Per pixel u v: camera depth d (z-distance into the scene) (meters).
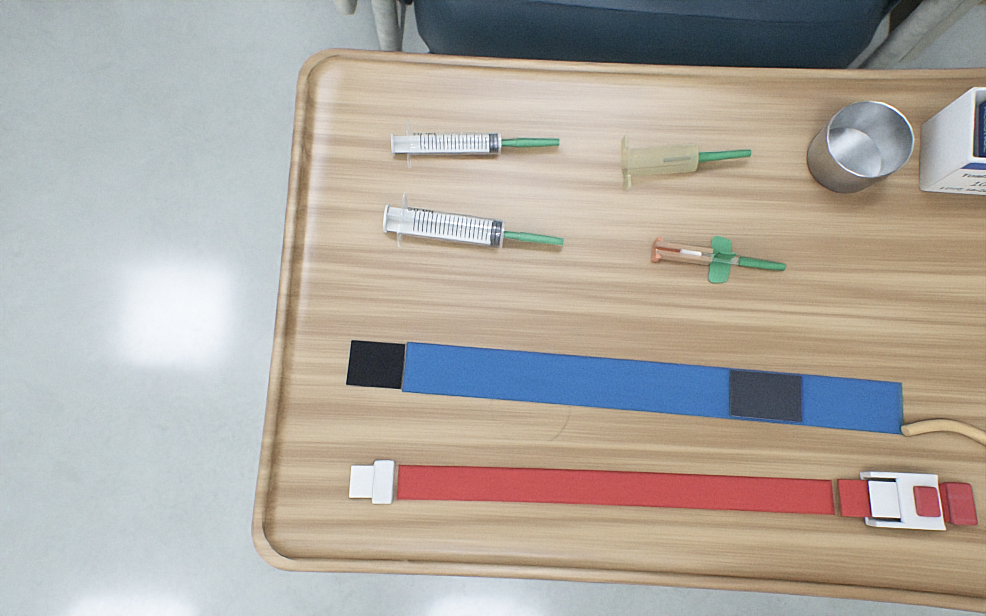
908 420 0.529
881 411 0.529
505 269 0.544
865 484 0.512
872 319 0.544
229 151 1.406
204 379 1.316
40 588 1.240
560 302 0.540
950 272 0.552
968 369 0.538
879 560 0.509
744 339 0.538
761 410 0.523
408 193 0.554
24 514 1.262
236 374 1.319
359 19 1.471
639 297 0.542
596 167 0.563
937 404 0.532
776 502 0.514
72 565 1.247
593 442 0.519
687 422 0.524
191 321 1.336
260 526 0.496
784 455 0.521
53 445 1.286
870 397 0.531
